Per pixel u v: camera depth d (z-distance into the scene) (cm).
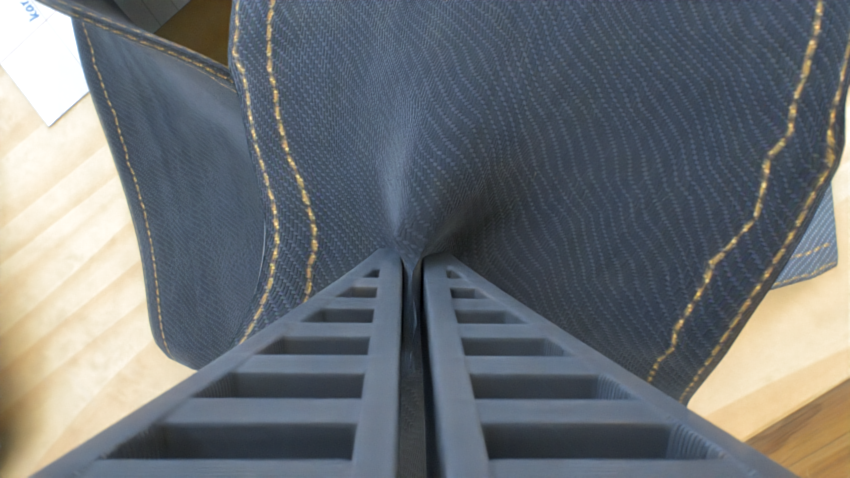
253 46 10.7
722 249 8.8
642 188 9.0
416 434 10.1
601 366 5.7
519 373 5.6
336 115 10.4
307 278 10.3
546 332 6.5
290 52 10.6
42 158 20.8
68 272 21.2
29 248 21.3
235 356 5.7
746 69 8.6
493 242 9.7
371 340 6.2
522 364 5.7
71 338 21.5
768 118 8.5
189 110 18.5
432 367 5.9
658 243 9.0
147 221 20.2
